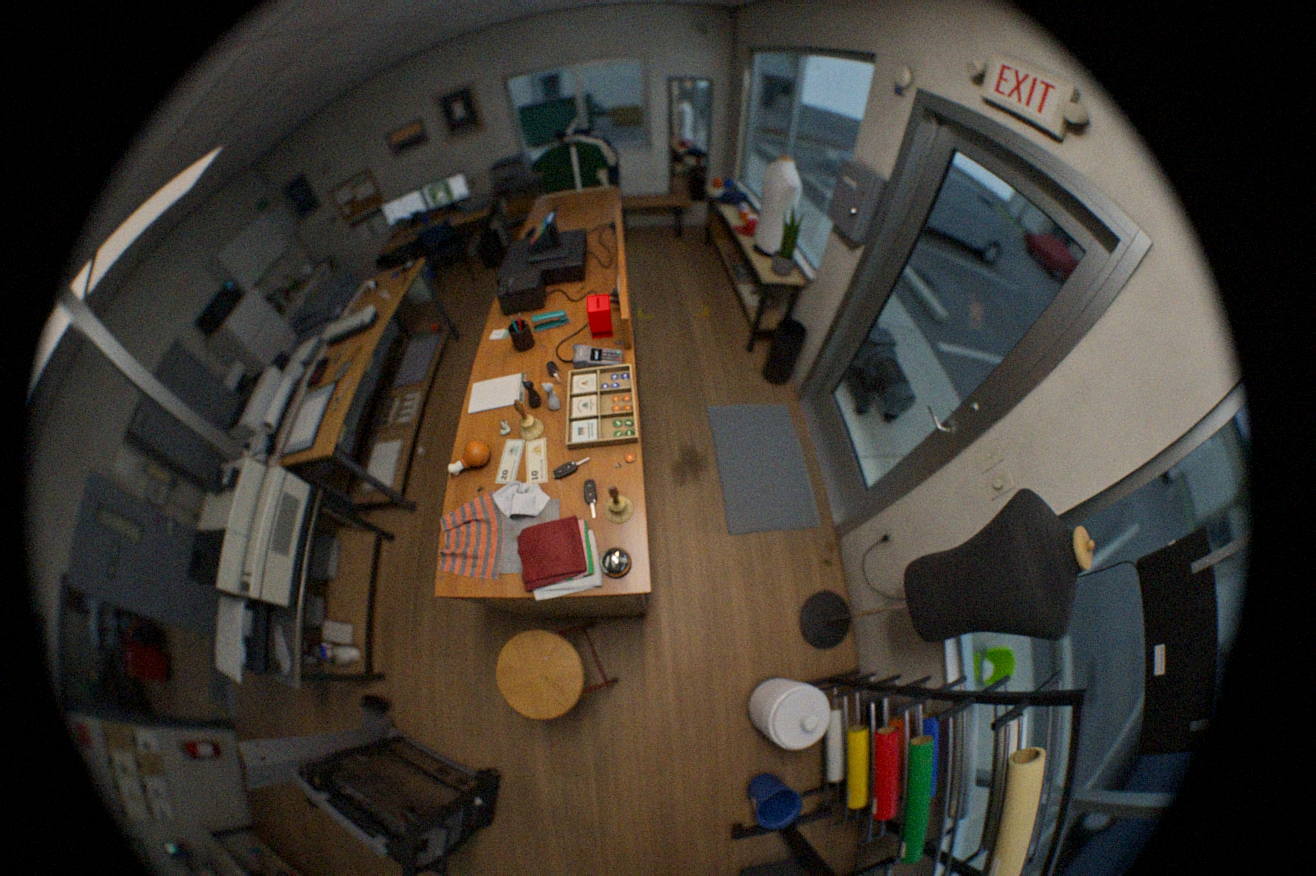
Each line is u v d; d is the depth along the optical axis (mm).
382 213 2520
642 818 1358
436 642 1774
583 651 1748
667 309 2730
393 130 1657
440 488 2172
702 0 796
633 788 1436
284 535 1114
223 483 851
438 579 923
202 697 1348
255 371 1974
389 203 2347
